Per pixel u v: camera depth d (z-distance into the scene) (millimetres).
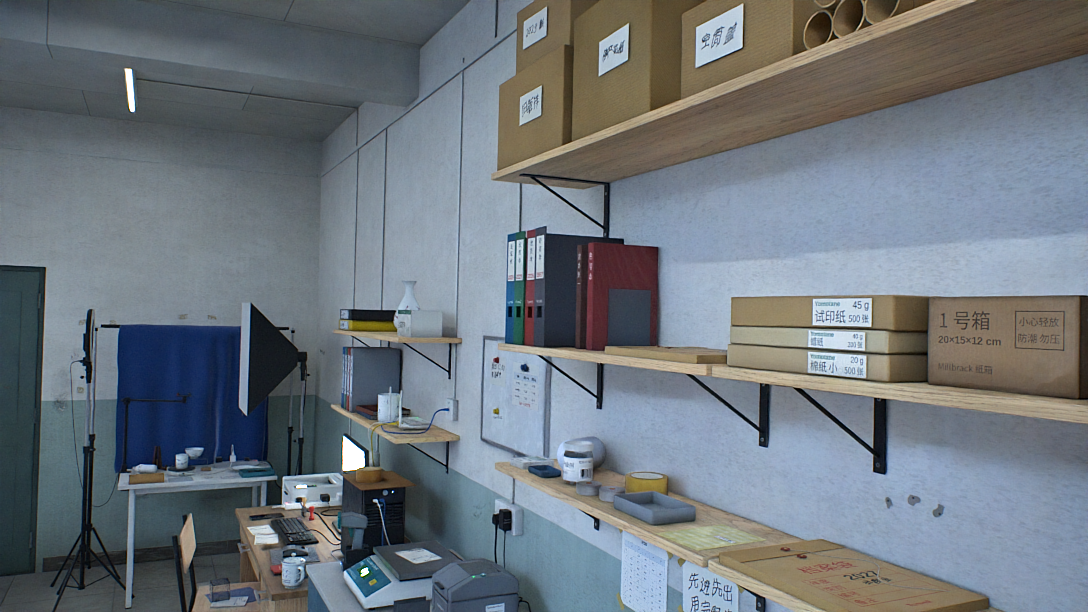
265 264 6038
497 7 3066
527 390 2700
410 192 4044
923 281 1342
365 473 3224
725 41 1400
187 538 3664
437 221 3646
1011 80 1214
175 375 5480
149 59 3455
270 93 4853
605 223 2275
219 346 5600
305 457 6155
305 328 6162
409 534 3889
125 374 5359
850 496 1467
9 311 5339
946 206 1307
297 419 6131
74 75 4568
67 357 5474
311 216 6188
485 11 3185
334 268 5672
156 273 5716
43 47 3326
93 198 5549
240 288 5960
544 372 2588
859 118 1474
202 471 5210
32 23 3259
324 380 5876
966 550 1257
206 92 4864
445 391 3480
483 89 3180
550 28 2043
